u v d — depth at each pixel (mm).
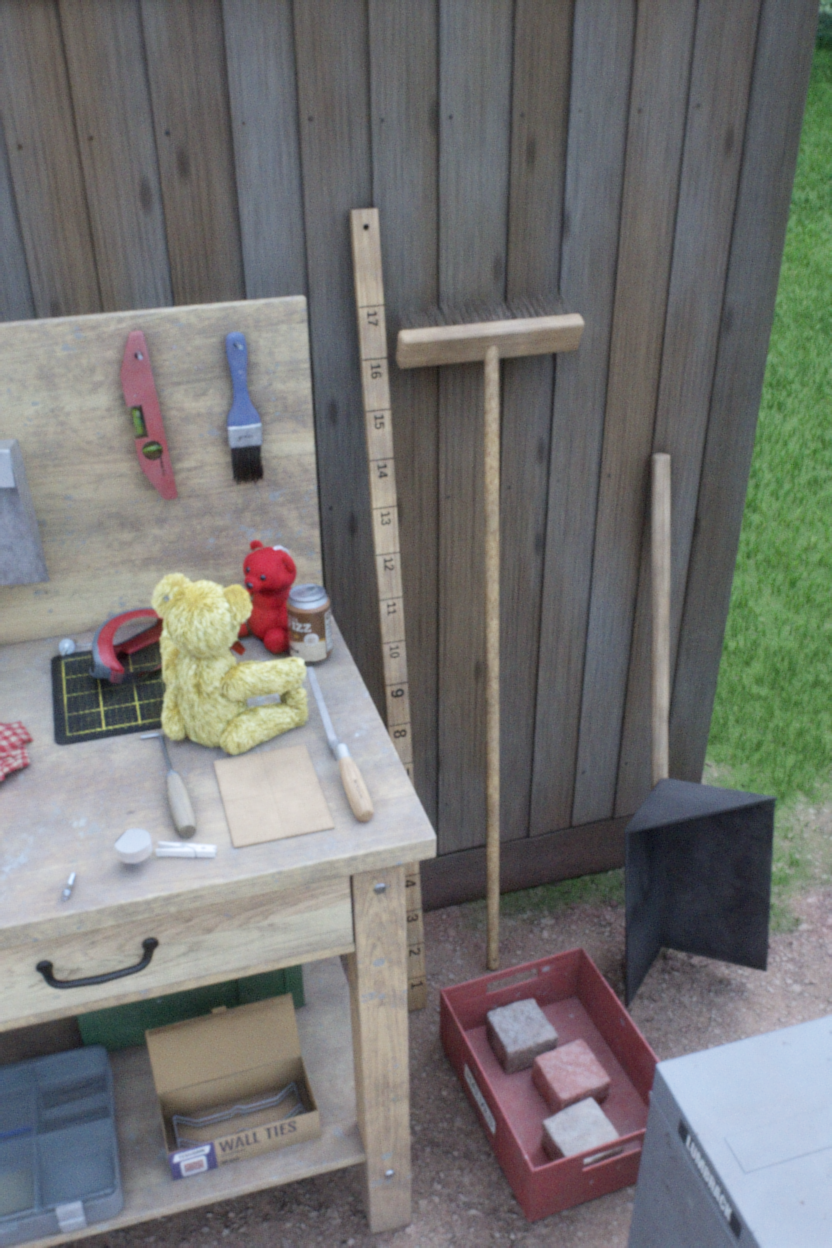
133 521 1754
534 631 2200
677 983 2322
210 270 1685
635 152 1777
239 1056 1816
